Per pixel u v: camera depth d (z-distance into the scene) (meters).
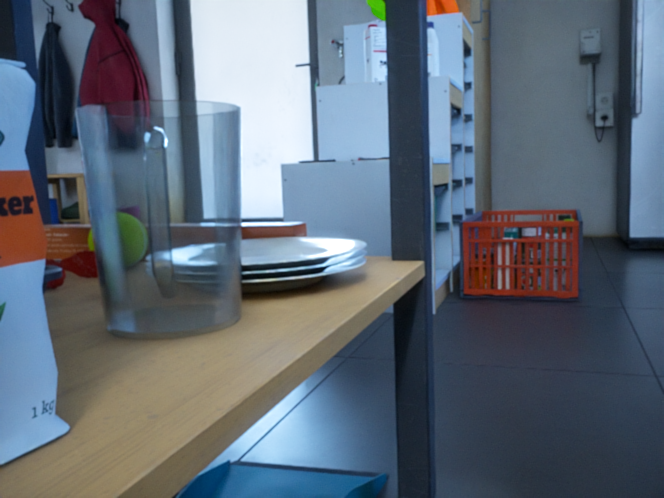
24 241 0.250
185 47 4.278
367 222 1.809
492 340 1.494
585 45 3.314
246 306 0.512
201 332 0.433
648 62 2.701
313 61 4.004
